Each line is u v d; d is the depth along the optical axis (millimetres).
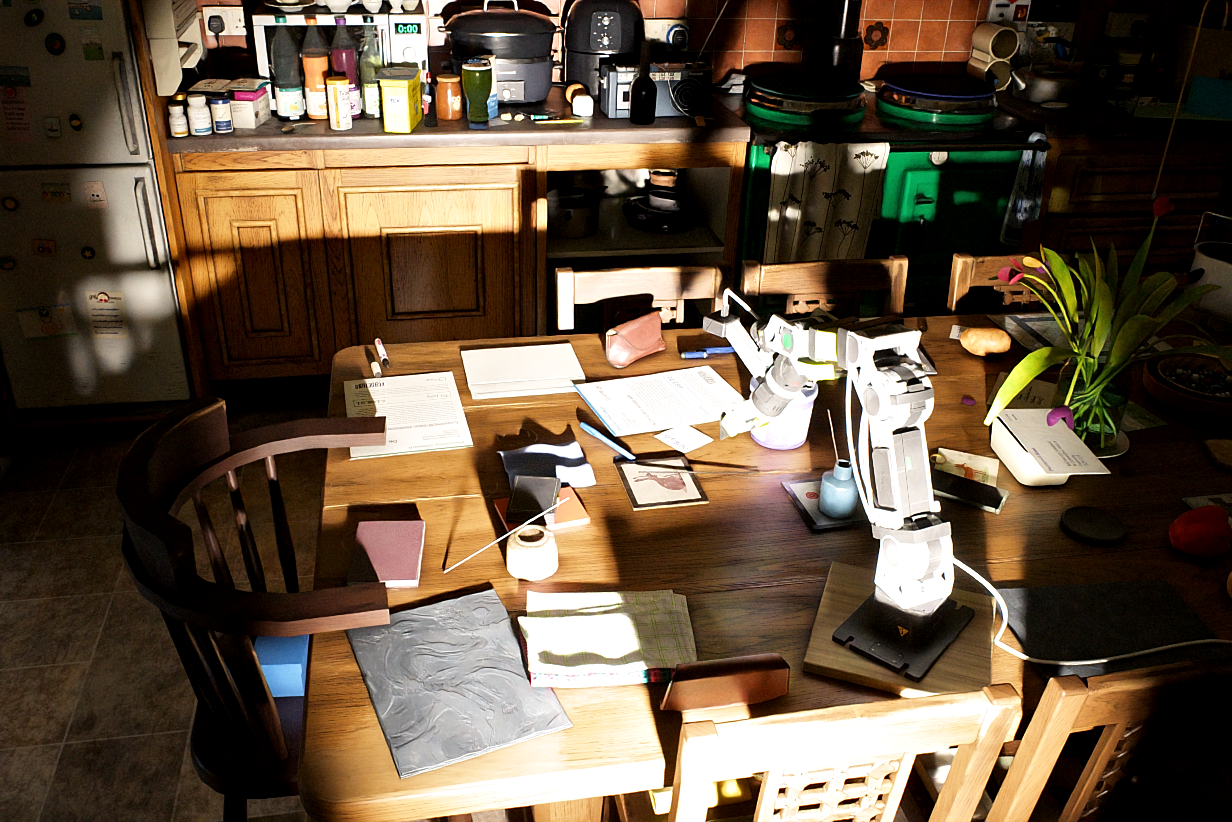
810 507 1734
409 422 1944
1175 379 2093
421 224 3258
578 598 1507
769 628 1476
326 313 3335
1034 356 1764
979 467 1871
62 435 3264
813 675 1396
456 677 1364
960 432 1981
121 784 2135
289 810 2095
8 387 3144
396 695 1332
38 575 2708
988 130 3424
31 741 2224
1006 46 3881
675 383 2115
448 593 1521
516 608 1498
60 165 2907
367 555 1570
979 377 2187
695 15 3731
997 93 3862
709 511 1726
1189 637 1478
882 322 1408
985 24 3888
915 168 3455
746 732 1151
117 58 2737
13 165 2828
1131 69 3945
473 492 1751
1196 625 1501
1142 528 1722
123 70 2765
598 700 1344
